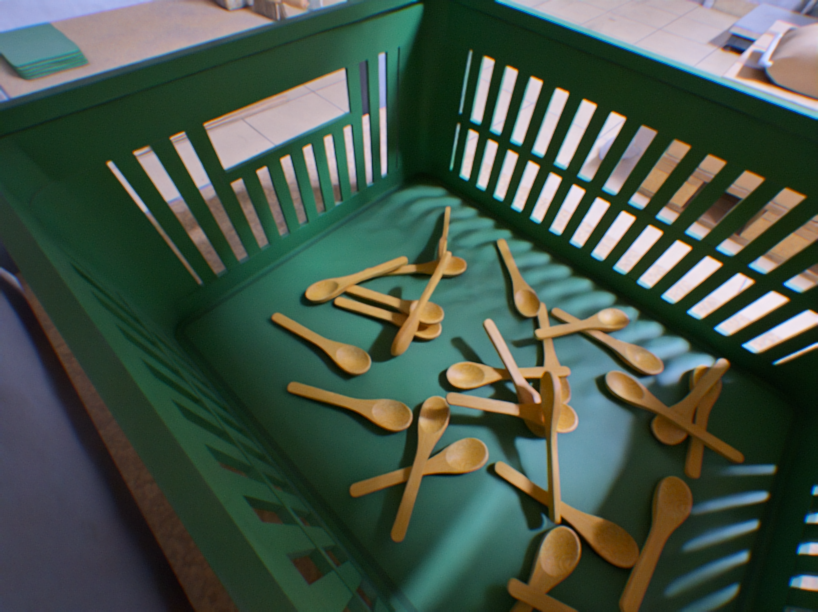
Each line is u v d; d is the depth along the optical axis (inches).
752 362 10.52
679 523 8.17
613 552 7.93
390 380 10.00
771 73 34.13
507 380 10.18
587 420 9.67
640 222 10.30
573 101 9.58
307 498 8.31
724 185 8.43
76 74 40.01
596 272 12.37
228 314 10.88
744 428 9.78
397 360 10.34
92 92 6.14
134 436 3.03
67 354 10.41
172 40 45.77
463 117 12.26
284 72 8.48
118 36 45.58
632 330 11.34
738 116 7.54
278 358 10.18
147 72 6.52
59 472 7.90
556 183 47.68
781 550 7.97
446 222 12.91
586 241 11.91
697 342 11.23
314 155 10.71
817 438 9.24
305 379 9.88
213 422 5.91
